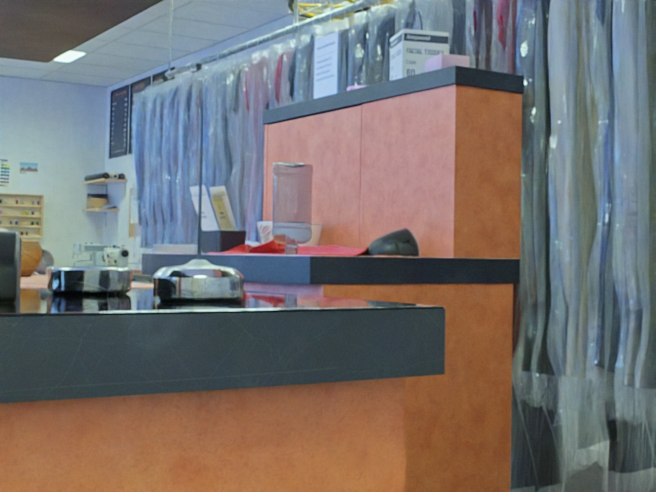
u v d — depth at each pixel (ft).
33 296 2.834
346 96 8.292
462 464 7.140
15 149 34.995
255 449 2.437
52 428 2.146
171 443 2.309
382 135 7.881
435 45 7.931
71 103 36.206
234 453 2.404
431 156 7.356
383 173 7.854
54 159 35.817
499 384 7.354
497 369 7.345
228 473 2.393
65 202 36.038
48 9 2.392
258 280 6.690
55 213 35.816
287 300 2.882
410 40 7.869
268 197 9.395
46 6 2.362
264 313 2.383
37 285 3.663
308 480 2.524
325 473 2.554
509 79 7.427
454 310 7.115
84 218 36.449
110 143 36.451
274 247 7.673
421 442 6.928
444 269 7.055
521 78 7.497
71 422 2.171
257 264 6.701
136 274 29.641
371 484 2.636
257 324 2.371
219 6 24.798
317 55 9.336
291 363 2.424
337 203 8.395
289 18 25.667
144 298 2.846
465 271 7.167
